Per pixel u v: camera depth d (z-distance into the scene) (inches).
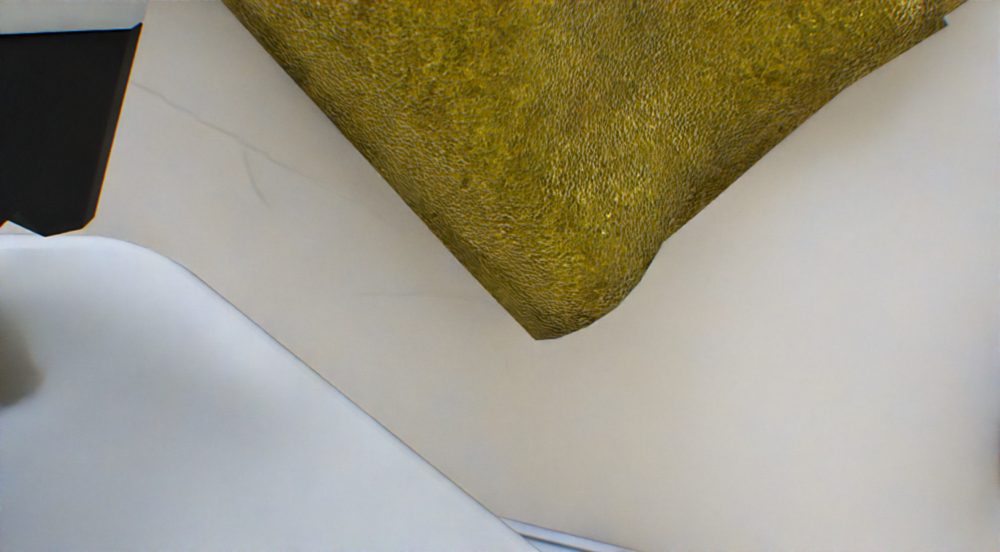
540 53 14.03
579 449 17.12
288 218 15.40
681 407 17.10
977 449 18.03
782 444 17.54
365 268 15.77
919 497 18.19
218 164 15.04
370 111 14.29
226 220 15.30
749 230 16.29
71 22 2.63
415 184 14.65
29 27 2.54
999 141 16.32
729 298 16.61
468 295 16.09
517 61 13.95
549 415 16.87
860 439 17.69
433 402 16.57
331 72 14.15
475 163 14.29
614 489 17.43
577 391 16.80
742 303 16.66
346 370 16.23
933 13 15.27
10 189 2.66
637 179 14.95
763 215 16.24
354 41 13.86
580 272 14.71
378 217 15.55
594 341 16.56
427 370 16.39
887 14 15.19
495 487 17.16
